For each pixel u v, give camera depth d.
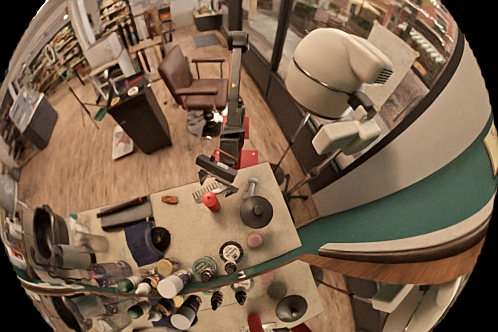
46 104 1.424
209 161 0.439
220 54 2.697
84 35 0.950
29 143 1.276
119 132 1.669
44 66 1.438
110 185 1.460
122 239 0.578
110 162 1.586
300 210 1.482
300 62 0.482
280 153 1.756
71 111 2.011
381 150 0.667
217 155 1.689
